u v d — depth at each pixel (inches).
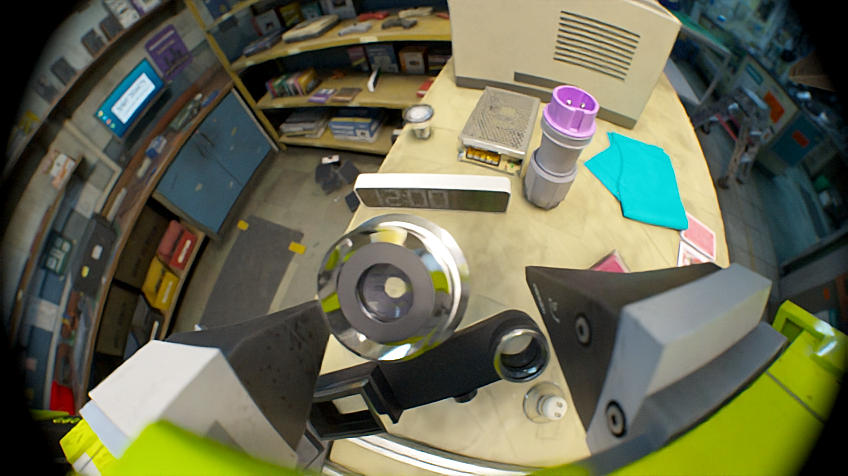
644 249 11.44
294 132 65.15
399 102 44.14
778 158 37.00
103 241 26.88
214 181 54.22
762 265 36.06
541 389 9.21
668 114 15.72
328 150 69.43
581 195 13.27
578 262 11.77
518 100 14.99
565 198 13.31
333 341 11.64
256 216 63.13
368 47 45.12
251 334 2.04
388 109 65.93
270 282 53.99
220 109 48.17
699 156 13.50
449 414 9.74
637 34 8.78
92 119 22.91
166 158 37.75
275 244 58.21
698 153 13.64
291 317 2.73
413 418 9.81
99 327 31.09
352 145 61.42
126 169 38.58
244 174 63.66
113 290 36.24
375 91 47.03
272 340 2.29
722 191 48.34
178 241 55.04
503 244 12.67
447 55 42.38
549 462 8.09
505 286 11.81
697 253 10.50
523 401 9.47
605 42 10.44
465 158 14.88
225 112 50.03
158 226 50.64
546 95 16.08
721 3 42.47
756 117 42.08
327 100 48.45
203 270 58.68
